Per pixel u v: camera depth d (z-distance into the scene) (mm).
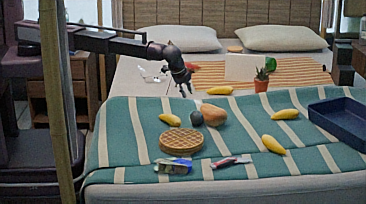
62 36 1305
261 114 2069
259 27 3158
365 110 2000
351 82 2373
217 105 2130
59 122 1298
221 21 3346
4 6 2122
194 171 1588
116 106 2058
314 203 1569
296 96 2222
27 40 2030
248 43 2953
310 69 2712
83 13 3308
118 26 3151
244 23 3371
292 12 3386
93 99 3125
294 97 2218
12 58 2009
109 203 1472
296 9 3382
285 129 1925
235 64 2459
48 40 1215
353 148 1762
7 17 2143
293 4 3367
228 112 2082
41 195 2104
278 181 1547
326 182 1557
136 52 1789
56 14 1265
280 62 2829
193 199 1499
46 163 2104
